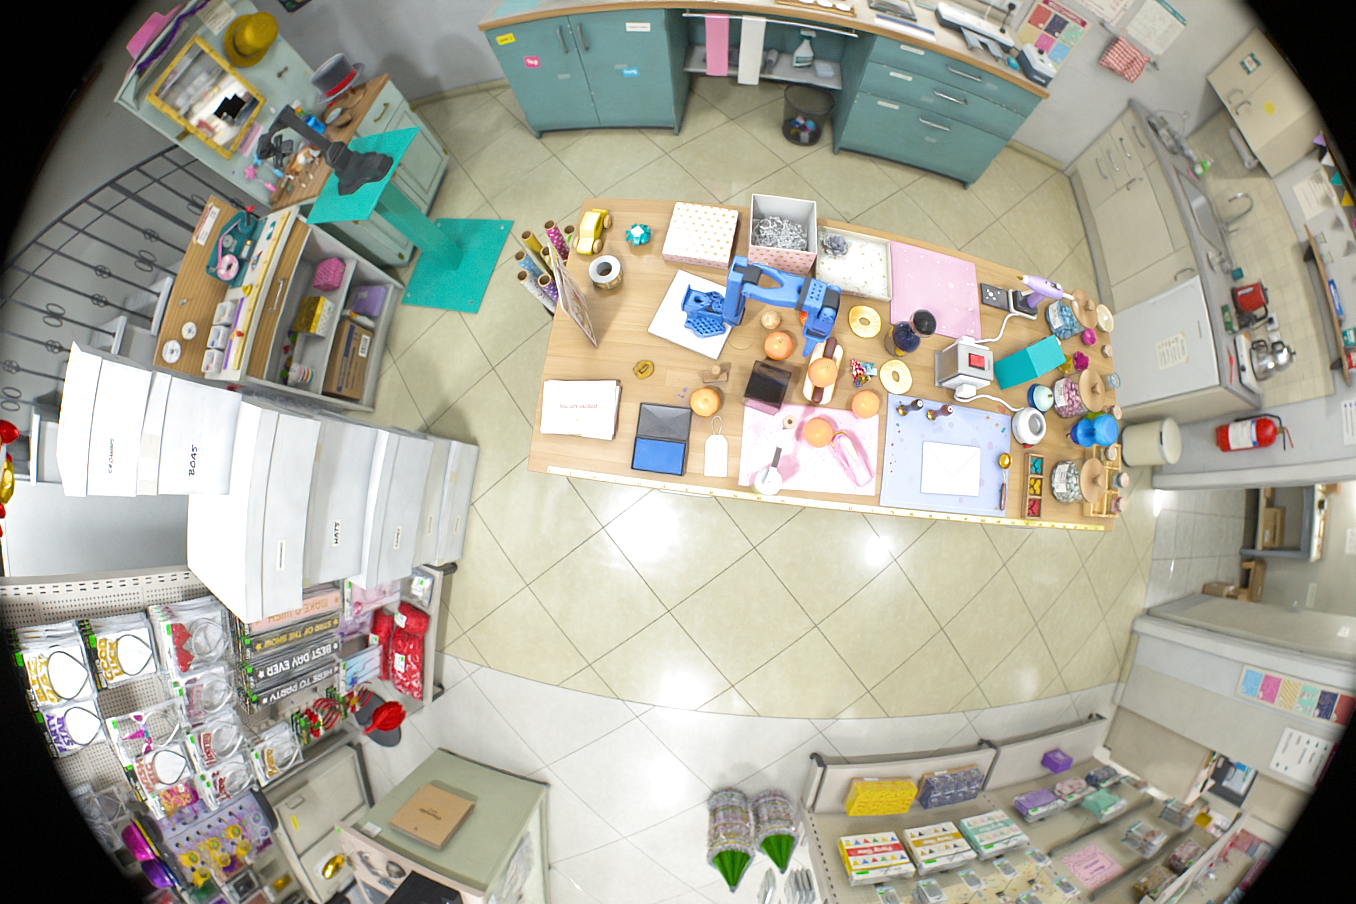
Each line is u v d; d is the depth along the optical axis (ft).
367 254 5.702
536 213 6.404
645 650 5.732
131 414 1.121
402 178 5.299
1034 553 5.598
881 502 2.899
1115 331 5.341
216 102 1.792
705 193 6.314
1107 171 4.784
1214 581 5.139
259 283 3.318
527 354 6.173
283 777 3.088
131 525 2.123
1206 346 3.171
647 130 6.492
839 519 5.797
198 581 2.215
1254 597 4.267
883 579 5.693
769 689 5.612
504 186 6.499
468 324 6.265
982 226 6.121
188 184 3.112
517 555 5.915
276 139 2.890
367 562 3.739
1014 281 3.020
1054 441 2.885
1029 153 6.181
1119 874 1.582
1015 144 6.128
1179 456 4.397
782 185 6.286
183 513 3.090
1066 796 3.644
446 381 6.195
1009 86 3.529
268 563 2.346
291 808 3.212
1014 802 4.161
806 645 5.654
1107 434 2.327
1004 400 2.935
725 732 5.569
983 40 3.210
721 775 5.495
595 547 5.887
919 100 4.486
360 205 3.580
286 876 2.312
